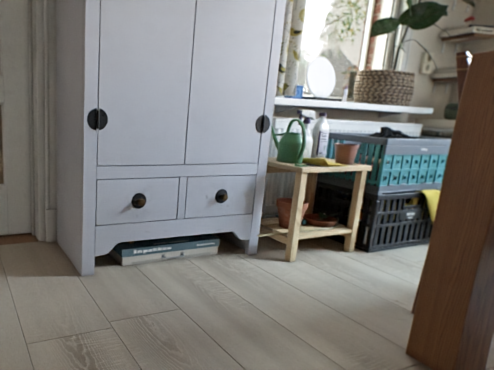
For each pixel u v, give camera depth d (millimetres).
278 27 1603
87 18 1306
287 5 1891
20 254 1685
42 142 1758
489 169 910
